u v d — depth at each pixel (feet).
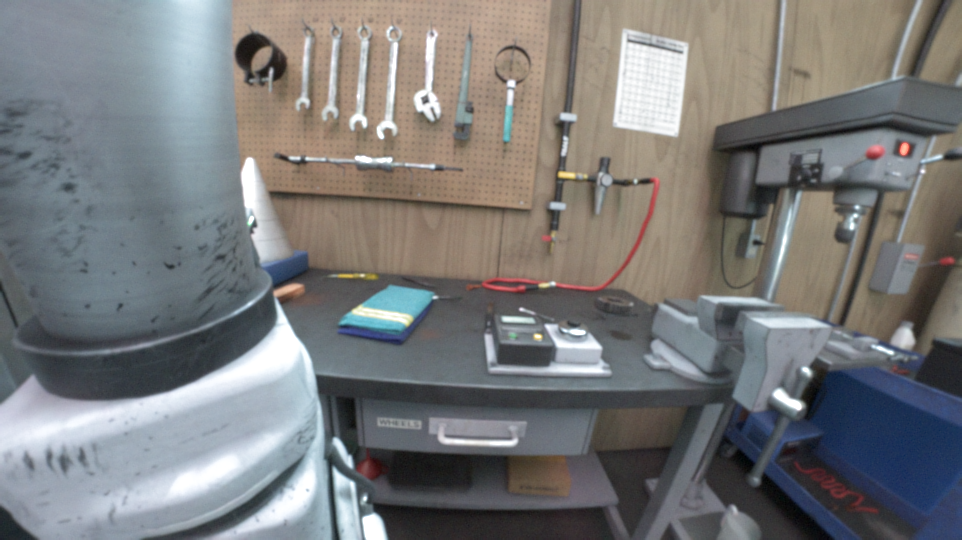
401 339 1.861
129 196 0.184
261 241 2.632
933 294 4.013
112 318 0.191
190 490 0.216
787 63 3.110
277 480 0.305
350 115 3.083
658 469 3.985
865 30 3.002
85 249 0.171
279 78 2.868
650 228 3.551
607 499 2.876
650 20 3.003
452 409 1.651
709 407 1.808
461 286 3.242
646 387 1.568
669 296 3.768
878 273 3.752
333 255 3.509
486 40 2.955
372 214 3.415
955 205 3.626
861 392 3.334
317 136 3.118
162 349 0.210
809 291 3.853
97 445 0.175
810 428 3.404
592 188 3.422
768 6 2.947
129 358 0.193
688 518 3.020
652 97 3.198
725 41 3.055
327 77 2.982
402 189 3.280
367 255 3.522
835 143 1.877
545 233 3.527
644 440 4.324
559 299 3.056
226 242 0.270
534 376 1.632
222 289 0.268
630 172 3.391
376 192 3.278
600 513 3.317
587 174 3.385
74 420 0.169
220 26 0.226
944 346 1.934
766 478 3.627
